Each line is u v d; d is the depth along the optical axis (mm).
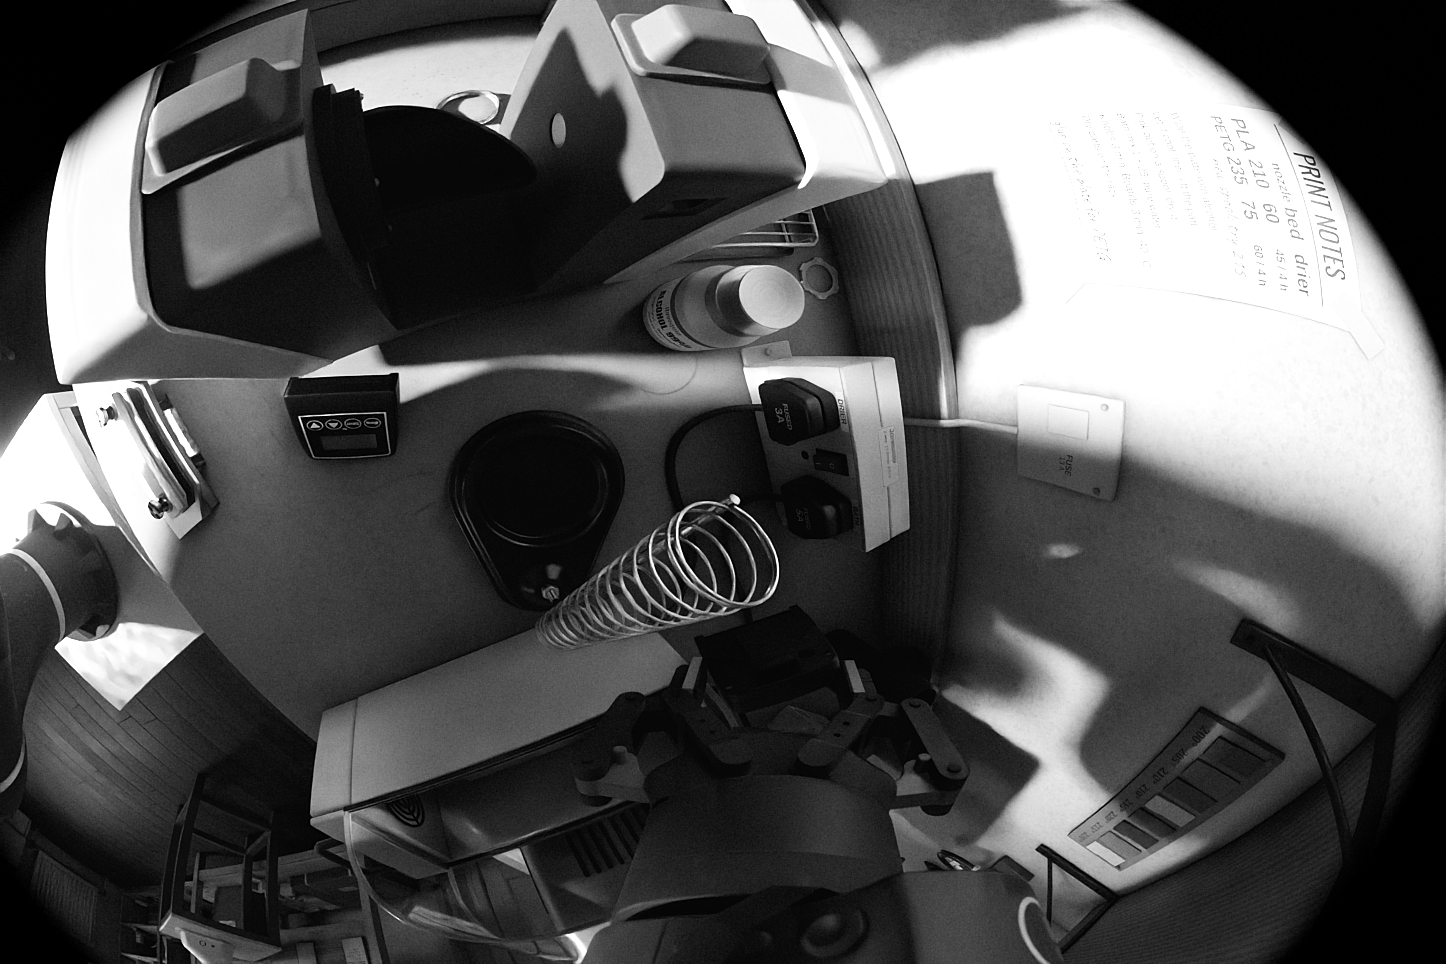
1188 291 128
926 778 136
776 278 217
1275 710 138
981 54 97
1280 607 139
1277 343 91
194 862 954
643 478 350
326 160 58
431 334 243
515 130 129
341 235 82
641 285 286
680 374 328
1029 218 189
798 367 287
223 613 236
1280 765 121
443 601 318
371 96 127
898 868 84
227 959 371
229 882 902
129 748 756
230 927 476
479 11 92
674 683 216
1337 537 89
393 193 89
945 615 468
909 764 146
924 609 485
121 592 277
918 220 253
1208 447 168
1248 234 65
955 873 52
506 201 186
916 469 404
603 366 301
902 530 337
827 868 76
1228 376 134
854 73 171
